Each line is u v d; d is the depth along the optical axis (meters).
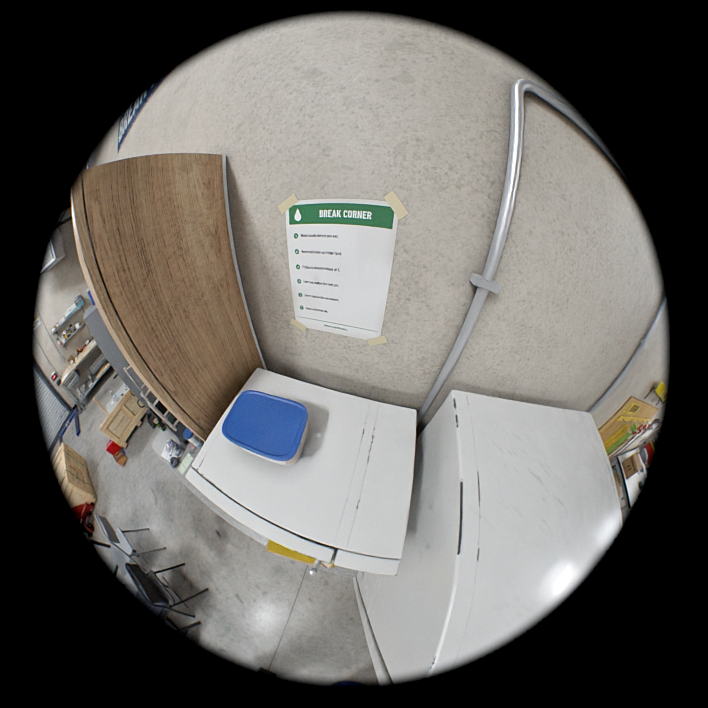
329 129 0.168
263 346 0.536
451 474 0.255
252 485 0.253
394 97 0.112
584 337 0.211
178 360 0.257
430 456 0.378
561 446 0.214
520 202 0.155
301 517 0.225
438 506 0.249
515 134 0.078
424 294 0.315
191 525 0.851
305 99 0.128
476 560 0.115
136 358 0.164
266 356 0.563
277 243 0.321
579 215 0.099
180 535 0.713
